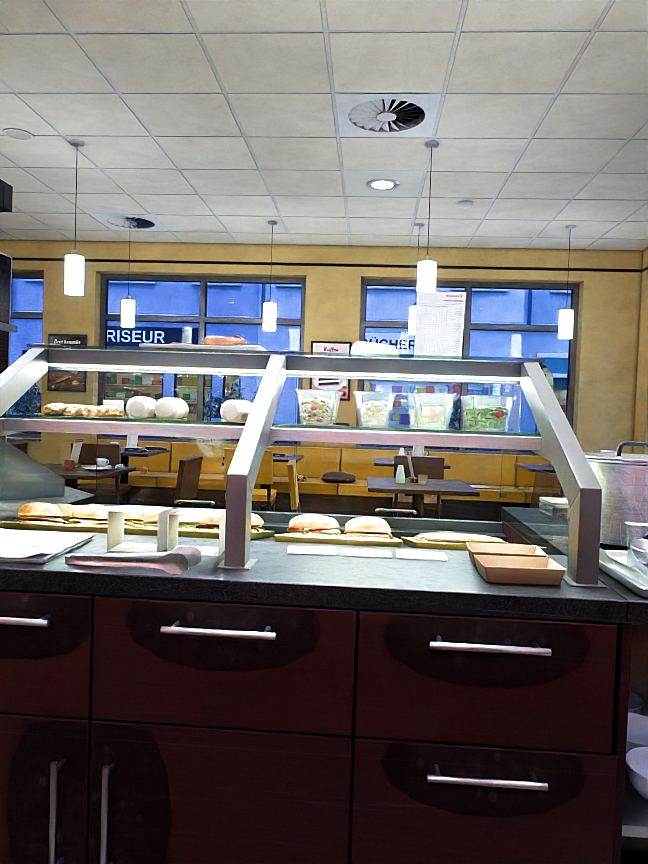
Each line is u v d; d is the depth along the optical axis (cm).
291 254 748.0
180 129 442.6
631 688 171.1
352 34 323.3
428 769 119.1
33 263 768.9
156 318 777.4
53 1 304.7
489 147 455.4
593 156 464.9
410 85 372.1
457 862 119.3
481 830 118.8
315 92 385.2
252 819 121.6
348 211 614.5
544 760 117.6
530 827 118.1
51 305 769.0
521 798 118.1
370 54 341.0
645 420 698.9
